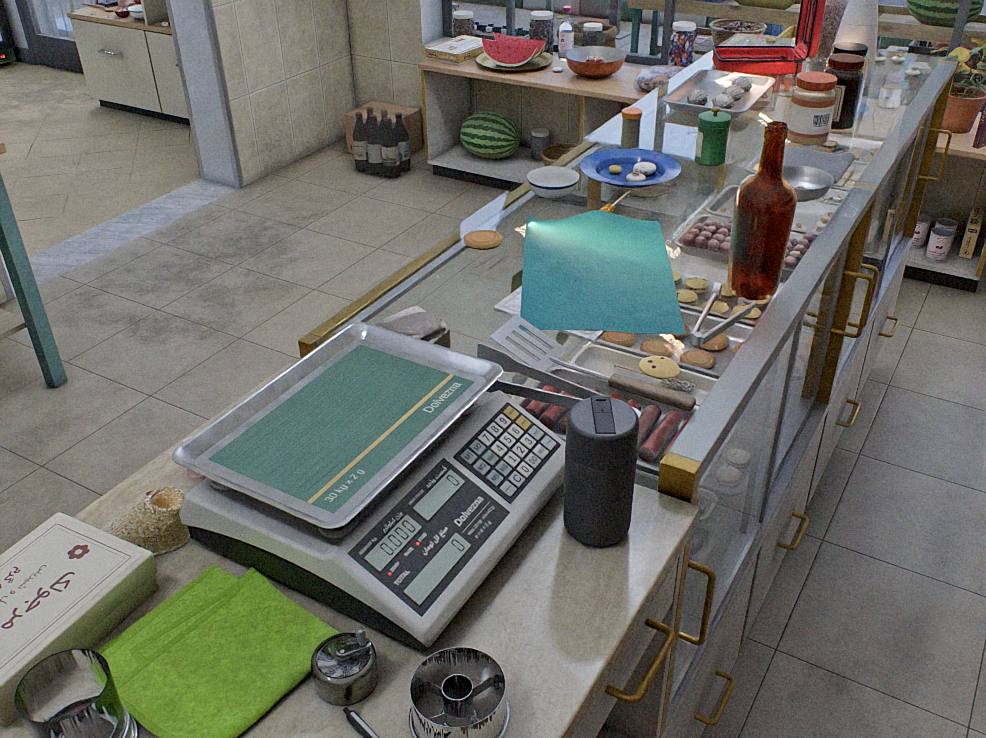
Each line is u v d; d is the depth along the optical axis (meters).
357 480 0.989
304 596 1.018
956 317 3.288
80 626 0.933
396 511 0.991
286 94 4.456
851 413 2.824
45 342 2.915
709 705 1.769
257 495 0.951
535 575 1.039
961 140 3.231
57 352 2.963
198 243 3.870
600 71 3.817
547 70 4.004
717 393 1.254
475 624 0.982
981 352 3.097
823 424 2.131
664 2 4.206
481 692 0.903
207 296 3.490
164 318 3.357
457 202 4.186
